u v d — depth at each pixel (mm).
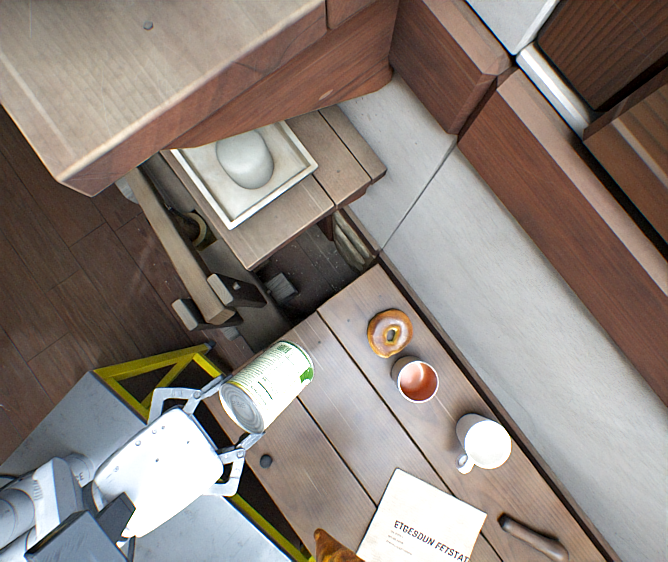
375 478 642
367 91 322
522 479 643
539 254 312
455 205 388
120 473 311
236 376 364
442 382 657
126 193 1094
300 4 160
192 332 1455
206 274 718
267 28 159
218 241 981
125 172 174
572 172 212
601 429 435
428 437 648
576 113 199
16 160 1513
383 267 901
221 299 657
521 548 633
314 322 665
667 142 155
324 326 665
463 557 623
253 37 159
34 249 1481
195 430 349
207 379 1439
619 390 343
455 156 327
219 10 160
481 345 645
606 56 170
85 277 1472
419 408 653
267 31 159
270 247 475
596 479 574
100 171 164
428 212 463
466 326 650
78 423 722
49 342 1449
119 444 719
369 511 637
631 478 452
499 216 328
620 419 378
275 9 160
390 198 556
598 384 370
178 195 992
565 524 637
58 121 155
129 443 323
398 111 363
